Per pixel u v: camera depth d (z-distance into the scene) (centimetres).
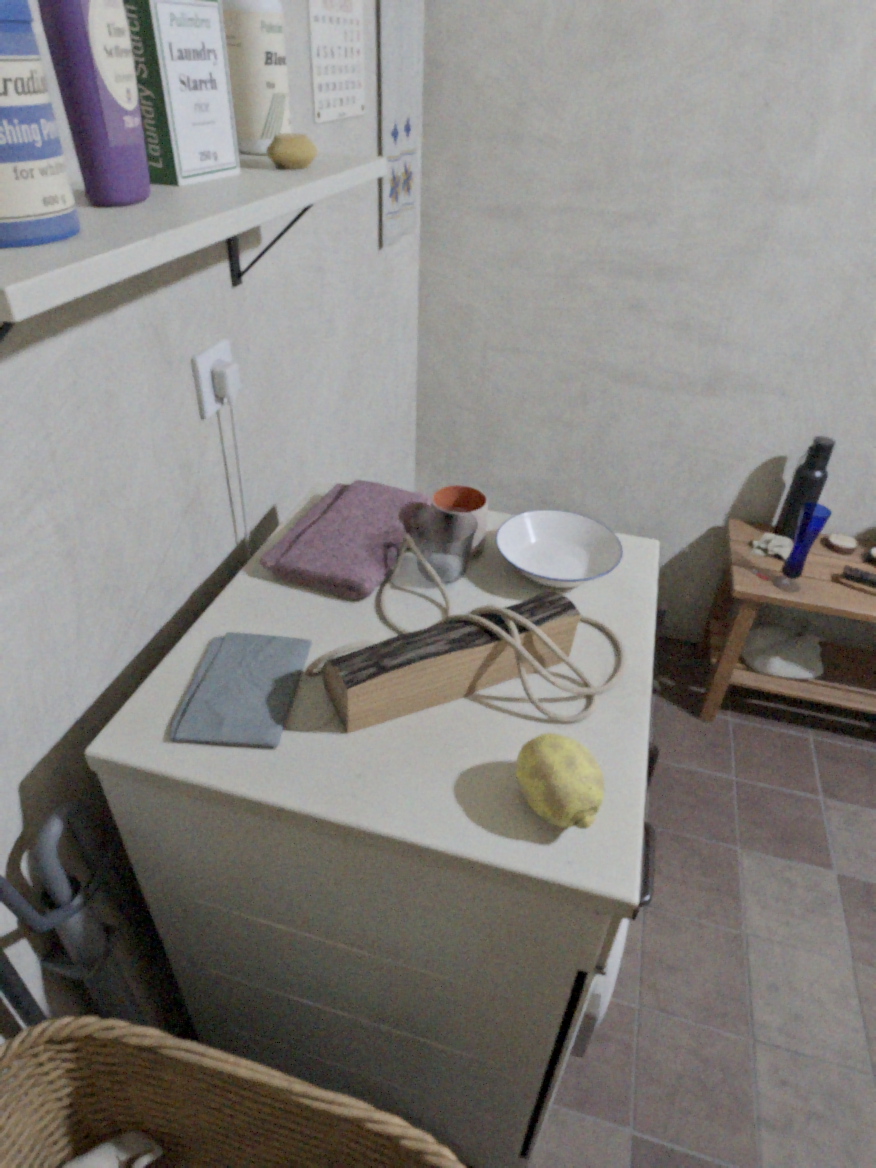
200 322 93.7
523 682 77.4
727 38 138.9
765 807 172.5
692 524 198.7
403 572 99.6
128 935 105.5
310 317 125.1
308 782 71.0
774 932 147.9
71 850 88.6
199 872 81.5
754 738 189.8
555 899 65.2
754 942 146.0
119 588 87.9
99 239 50.4
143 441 87.0
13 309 41.3
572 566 101.2
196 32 65.8
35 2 61.5
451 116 158.9
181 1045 69.8
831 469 180.0
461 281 178.4
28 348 67.7
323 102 114.1
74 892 84.7
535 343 182.2
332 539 98.0
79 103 54.5
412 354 188.3
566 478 201.2
